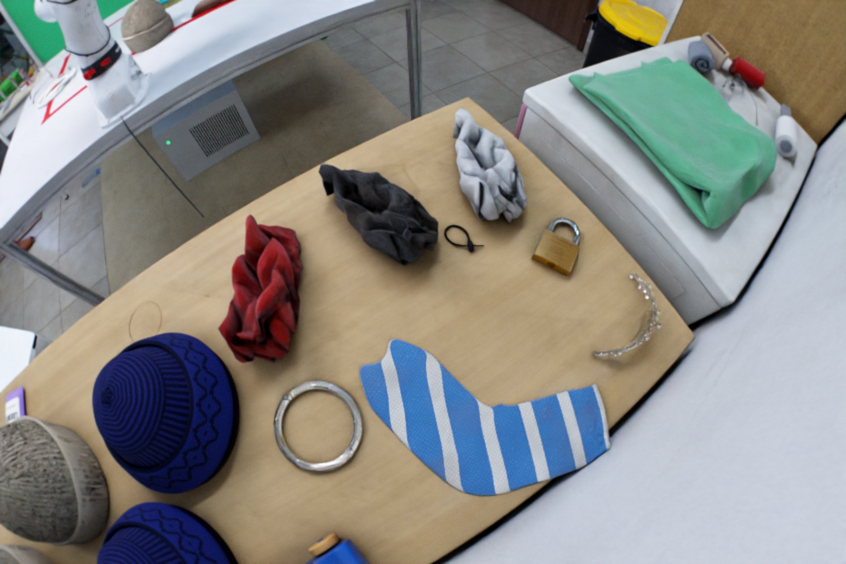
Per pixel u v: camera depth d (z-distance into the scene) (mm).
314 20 744
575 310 399
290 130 1411
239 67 747
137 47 765
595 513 224
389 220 406
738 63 527
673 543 130
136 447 264
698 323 461
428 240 407
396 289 416
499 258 429
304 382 367
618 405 351
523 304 404
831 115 438
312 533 307
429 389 364
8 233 572
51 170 596
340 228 453
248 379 375
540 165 489
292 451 343
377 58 1979
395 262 430
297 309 407
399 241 378
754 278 388
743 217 404
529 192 469
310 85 1542
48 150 636
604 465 296
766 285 326
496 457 333
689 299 428
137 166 1396
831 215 256
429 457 336
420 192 472
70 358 383
